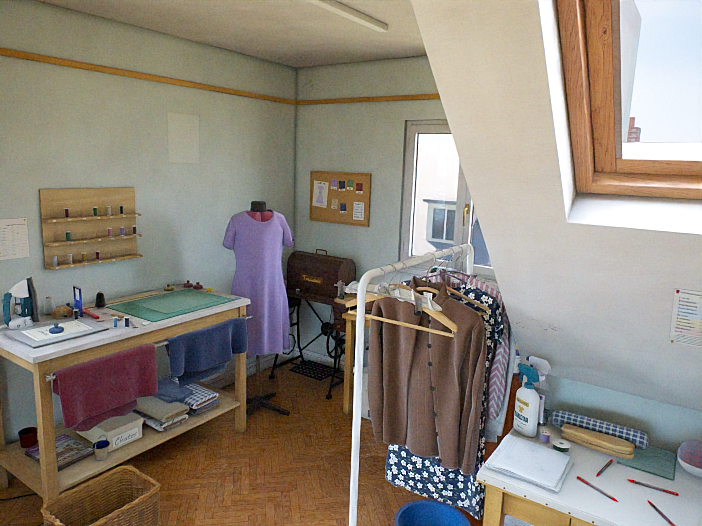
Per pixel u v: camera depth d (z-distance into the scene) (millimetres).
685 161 1281
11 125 2642
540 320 1887
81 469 2595
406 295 1667
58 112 2821
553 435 1935
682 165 1293
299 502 2741
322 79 4192
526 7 999
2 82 2585
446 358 1946
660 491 1617
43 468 2384
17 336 2459
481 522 2521
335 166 4227
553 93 1144
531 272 1677
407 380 2035
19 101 2658
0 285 2694
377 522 2608
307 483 2905
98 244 3090
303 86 4310
